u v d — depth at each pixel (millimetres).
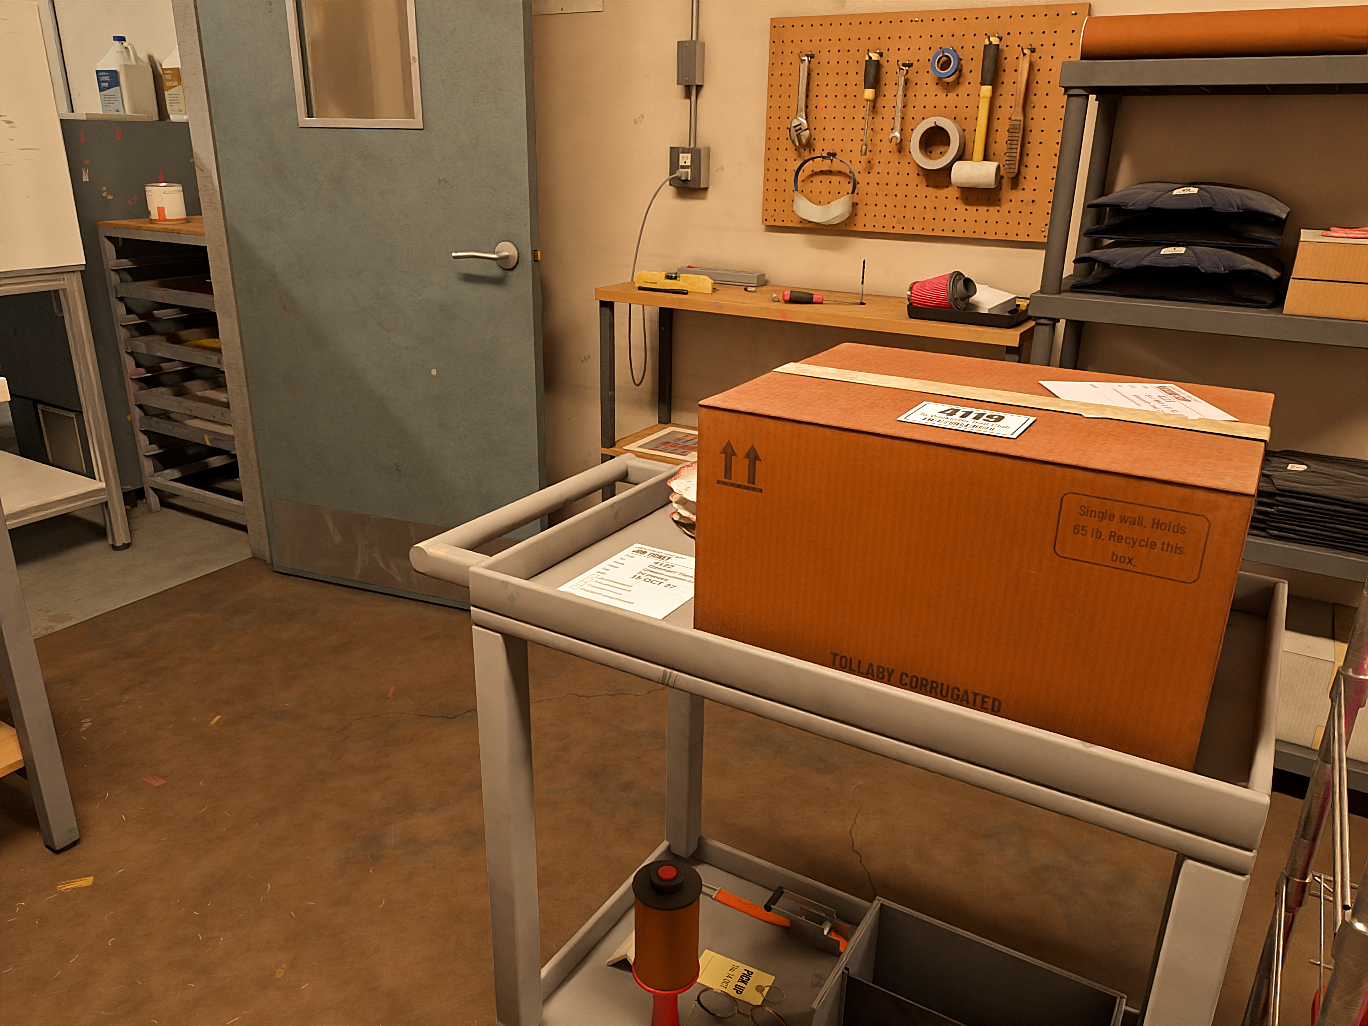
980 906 1787
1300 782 2151
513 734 1137
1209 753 850
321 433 2840
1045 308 2022
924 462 830
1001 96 2296
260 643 2663
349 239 2597
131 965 1631
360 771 2136
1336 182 2042
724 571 968
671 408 3048
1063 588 801
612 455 2800
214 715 2332
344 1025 1528
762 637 968
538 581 1158
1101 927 1744
